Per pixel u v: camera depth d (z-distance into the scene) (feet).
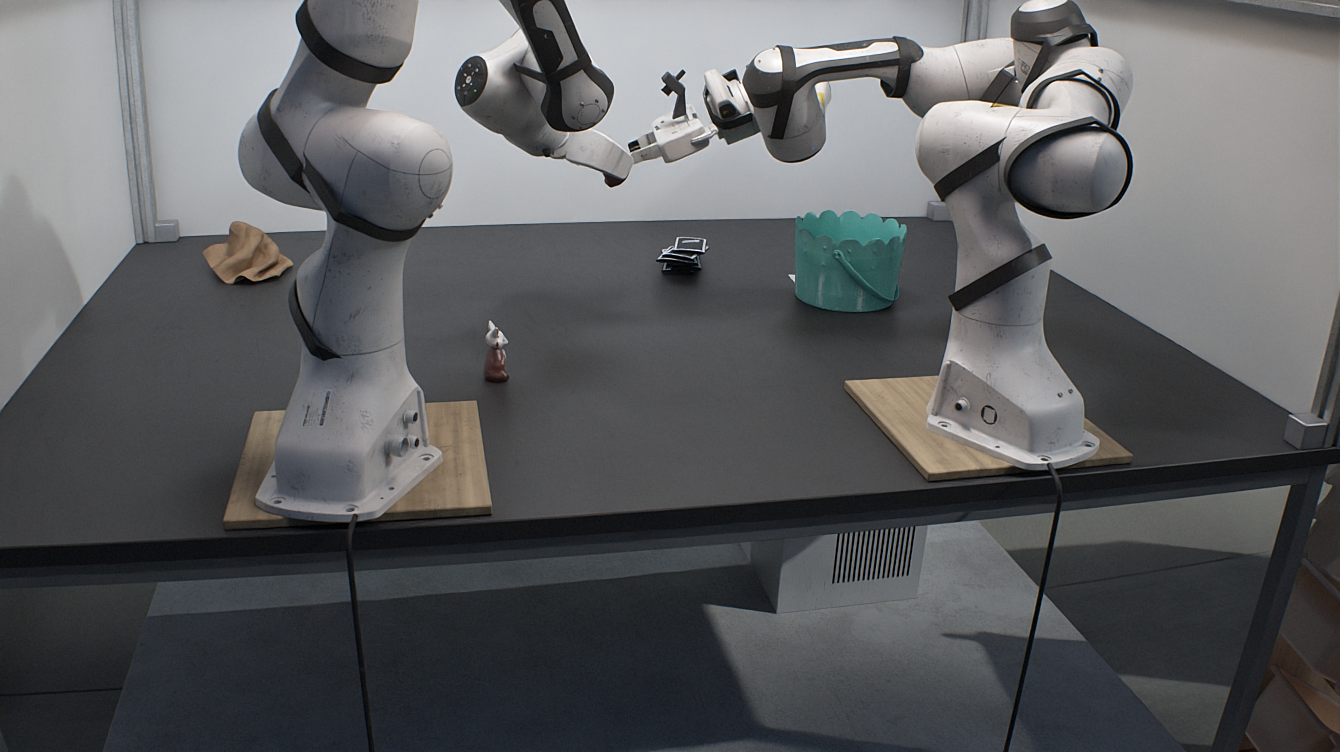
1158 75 5.641
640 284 6.248
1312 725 5.526
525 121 5.025
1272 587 4.792
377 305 3.734
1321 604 5.517
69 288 5.402
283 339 5.278
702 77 7.296
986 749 5.609
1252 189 4.998
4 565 3.434
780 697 6.002
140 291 5.902
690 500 3.932
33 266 4.865
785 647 6.437
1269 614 4.815
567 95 4.677
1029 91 4.404
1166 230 5.681
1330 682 5.572
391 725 5.655
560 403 4.682
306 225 7.106
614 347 5.315
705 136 5.401
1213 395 4.992
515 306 5.829
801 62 5.143
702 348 5.341
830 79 5.170
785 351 5.340
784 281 6.391
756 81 5.172
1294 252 4.748
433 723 5.691
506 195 7.316
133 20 6.288
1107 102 4.361
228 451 4.147
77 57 5.555
